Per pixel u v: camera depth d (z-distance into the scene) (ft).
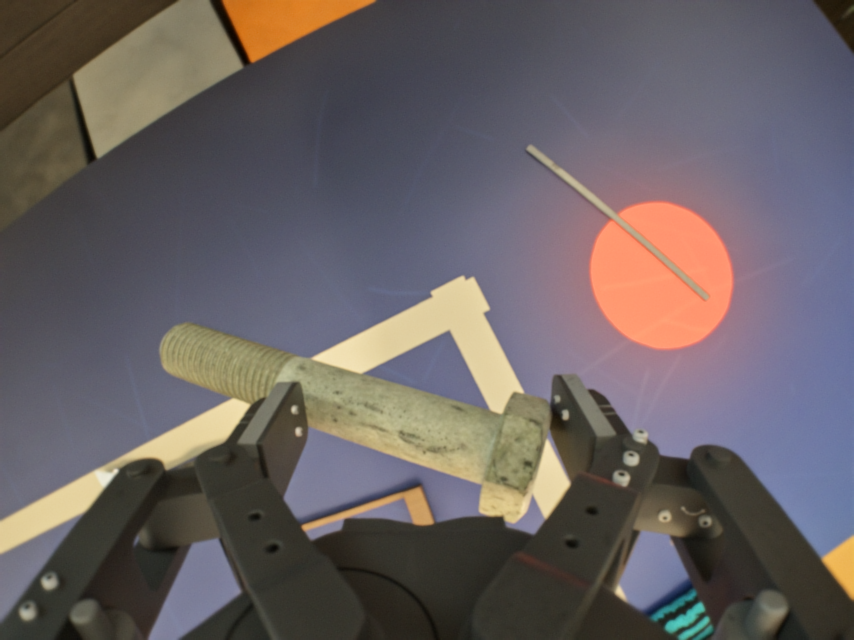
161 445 1.248
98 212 1.342
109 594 0.232
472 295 1.223
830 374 1.126
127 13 2.594
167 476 0.323
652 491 0.313
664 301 1.184
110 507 0.275
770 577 0.208
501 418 0.418
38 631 0.183
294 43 1.347
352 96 1.310
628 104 1.245
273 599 0.190
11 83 2.506
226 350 0.524
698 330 1.170
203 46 2.528
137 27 2.749
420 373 1.214
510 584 0.196
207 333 0.549
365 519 0.280
